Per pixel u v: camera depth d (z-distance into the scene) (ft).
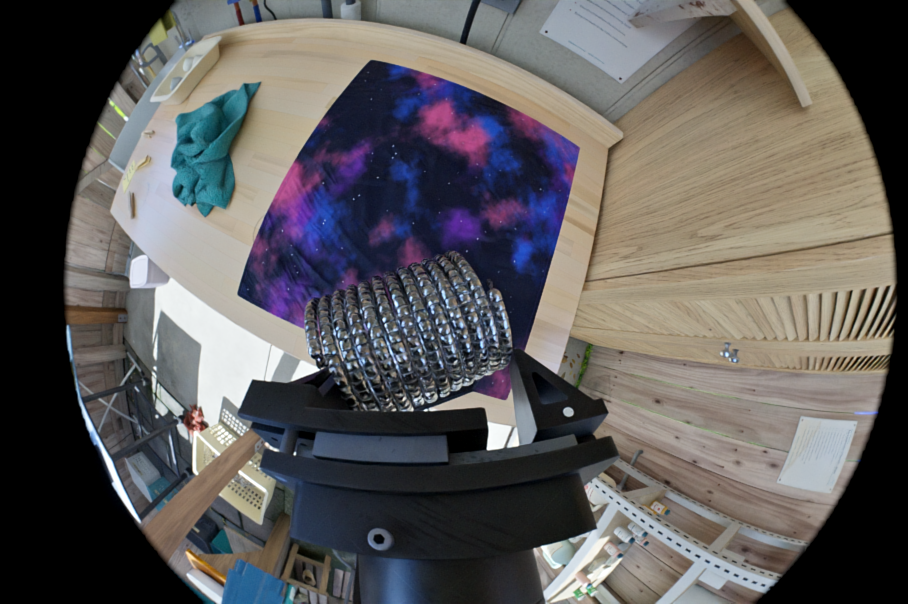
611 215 1.436
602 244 1.444
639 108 1.357
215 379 2.894
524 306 1.300
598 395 4.124
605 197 1.554
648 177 1.172
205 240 0.850
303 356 1.001
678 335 1.666
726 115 0.633
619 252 1.271
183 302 2.738
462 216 1.243
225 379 2.979
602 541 1.641
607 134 1.455
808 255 0.301
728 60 0.522
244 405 0.191
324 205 1.066
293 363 3.454
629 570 1.582
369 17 1.161
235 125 0.789
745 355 1.433
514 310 1.284
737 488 1.164
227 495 2.026
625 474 2.674
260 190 0.966
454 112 1.272
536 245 1.340
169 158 0.689
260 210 0.967
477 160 1.285
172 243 0.751
